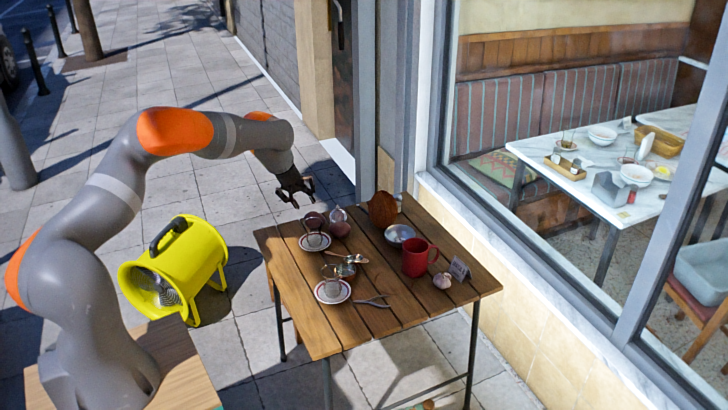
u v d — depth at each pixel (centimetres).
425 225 174.1
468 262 156.9
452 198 224.4
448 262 158.3
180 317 134.3
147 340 126.5
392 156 263.8
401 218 177.8
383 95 255.9
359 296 144.0
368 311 138.9
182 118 111.3
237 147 133.4
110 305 94.6
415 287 147.3
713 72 99.6
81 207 96.8
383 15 233.3
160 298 218.1
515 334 196.6
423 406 143.0
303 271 153.4
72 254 89.8
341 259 158.4
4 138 305.9
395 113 247.7
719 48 96.7
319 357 126.0
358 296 144.0
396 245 159.6
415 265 147.9
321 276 151.5
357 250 162.4
